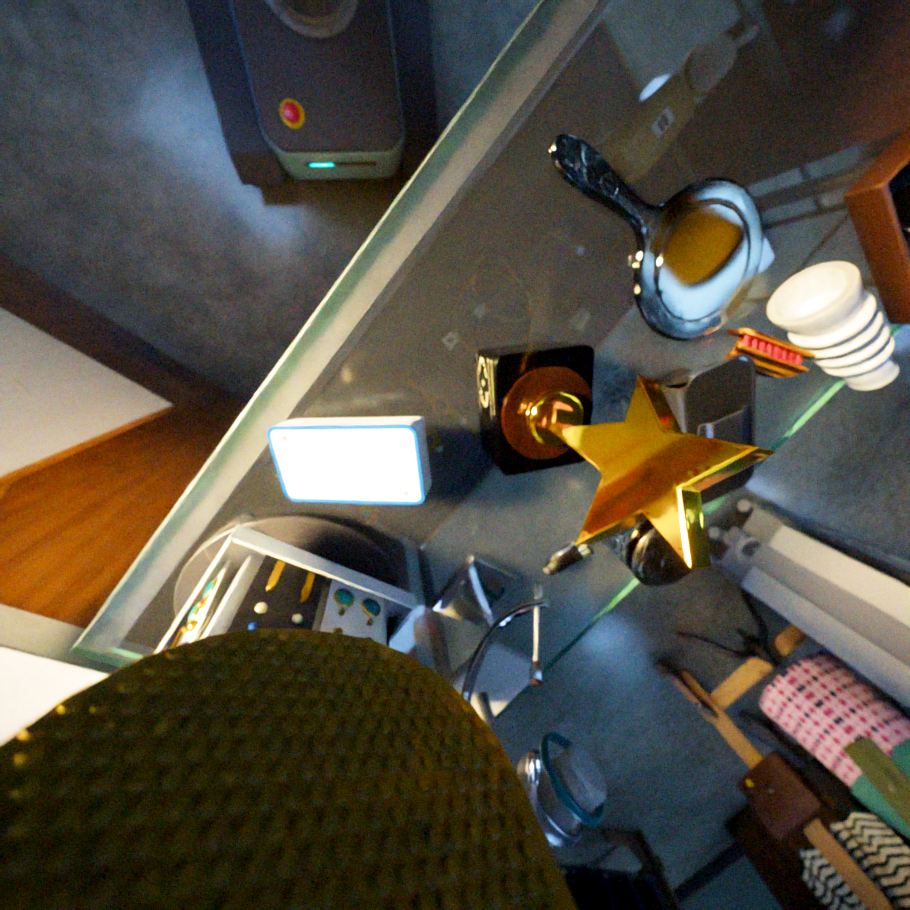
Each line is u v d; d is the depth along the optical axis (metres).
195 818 0.052
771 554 1.502
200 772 0.057
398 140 0.777
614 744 2.415
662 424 0.179
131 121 0.838
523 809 0.073
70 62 0.785
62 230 0.881
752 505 1.726
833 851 1.496
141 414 0.637
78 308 0.902
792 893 2.949
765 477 1.771
